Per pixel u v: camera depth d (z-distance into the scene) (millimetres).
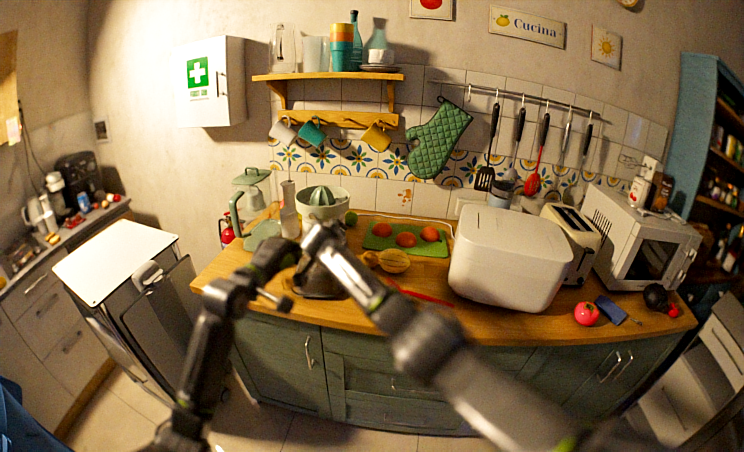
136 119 1190
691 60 476
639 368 631
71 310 842
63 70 889
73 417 661
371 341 698
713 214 757
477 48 829
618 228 686
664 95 670
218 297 392
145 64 1033
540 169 967
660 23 522
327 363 788
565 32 714
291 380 905
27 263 608
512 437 170
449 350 300
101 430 715
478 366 250
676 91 633
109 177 1434
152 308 691
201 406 320
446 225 1098
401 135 1020
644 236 584
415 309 372
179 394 321
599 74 746
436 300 717
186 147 1216
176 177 1312
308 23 883
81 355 852
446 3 766
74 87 1025
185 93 944
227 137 1155
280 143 1115
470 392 232
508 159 978
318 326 706
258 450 919
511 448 162
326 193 831
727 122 496
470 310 687
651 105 717
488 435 185
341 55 781
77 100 1082
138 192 1427
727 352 303
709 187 582
